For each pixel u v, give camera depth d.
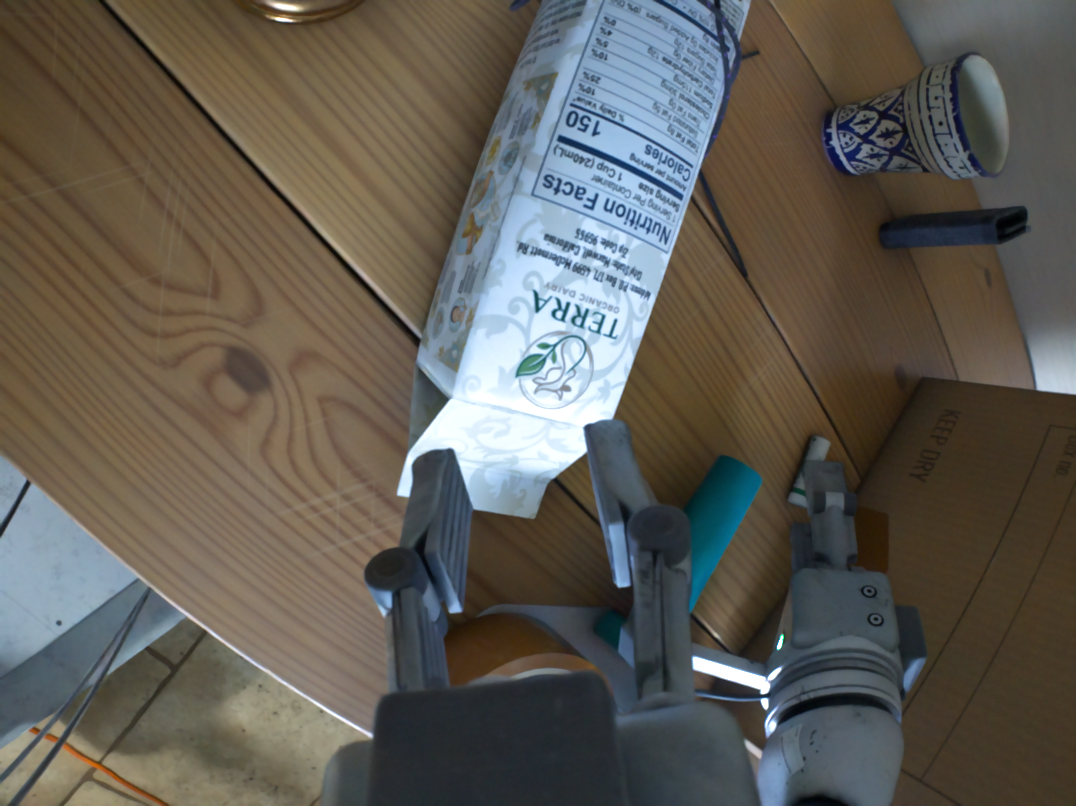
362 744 0.093
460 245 0.241
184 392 0.238
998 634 0.284
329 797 0.083
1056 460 0.329
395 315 0.280
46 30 0.189
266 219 0.245
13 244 0.194
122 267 0.218
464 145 0.280
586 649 0.345
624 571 0.156
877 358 0.442
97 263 0.213
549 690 0.074
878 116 0.339
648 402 0.345
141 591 0.759
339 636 0.281
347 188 0.259
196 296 0.235
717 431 0.371
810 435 0.413
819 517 0.314
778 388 0.392
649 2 0.202
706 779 0.077
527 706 0.072
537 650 0.275
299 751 1.045
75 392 0.215
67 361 0.211
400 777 0.065
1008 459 0.359
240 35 0.224
